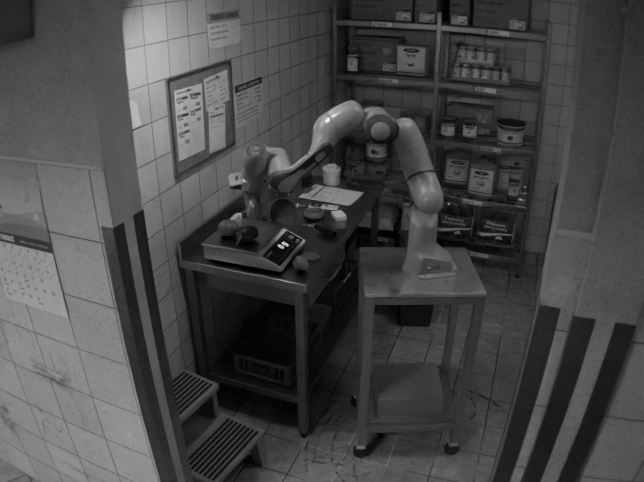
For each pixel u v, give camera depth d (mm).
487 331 3380
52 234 1450
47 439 2004
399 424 2409
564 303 1001
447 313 3573
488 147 3657
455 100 4069
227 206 2716
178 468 1815
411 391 2444
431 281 2163
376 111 1949
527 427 1145
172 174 2290
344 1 3922
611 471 1114
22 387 1897
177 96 2211
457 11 3411
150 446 1705
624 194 862
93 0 1131
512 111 3942
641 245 883
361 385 2283
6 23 1111
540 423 1131
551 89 3765
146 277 1512
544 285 1016
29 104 1293
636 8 732
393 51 3851
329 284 3433
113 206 1337
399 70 3837
